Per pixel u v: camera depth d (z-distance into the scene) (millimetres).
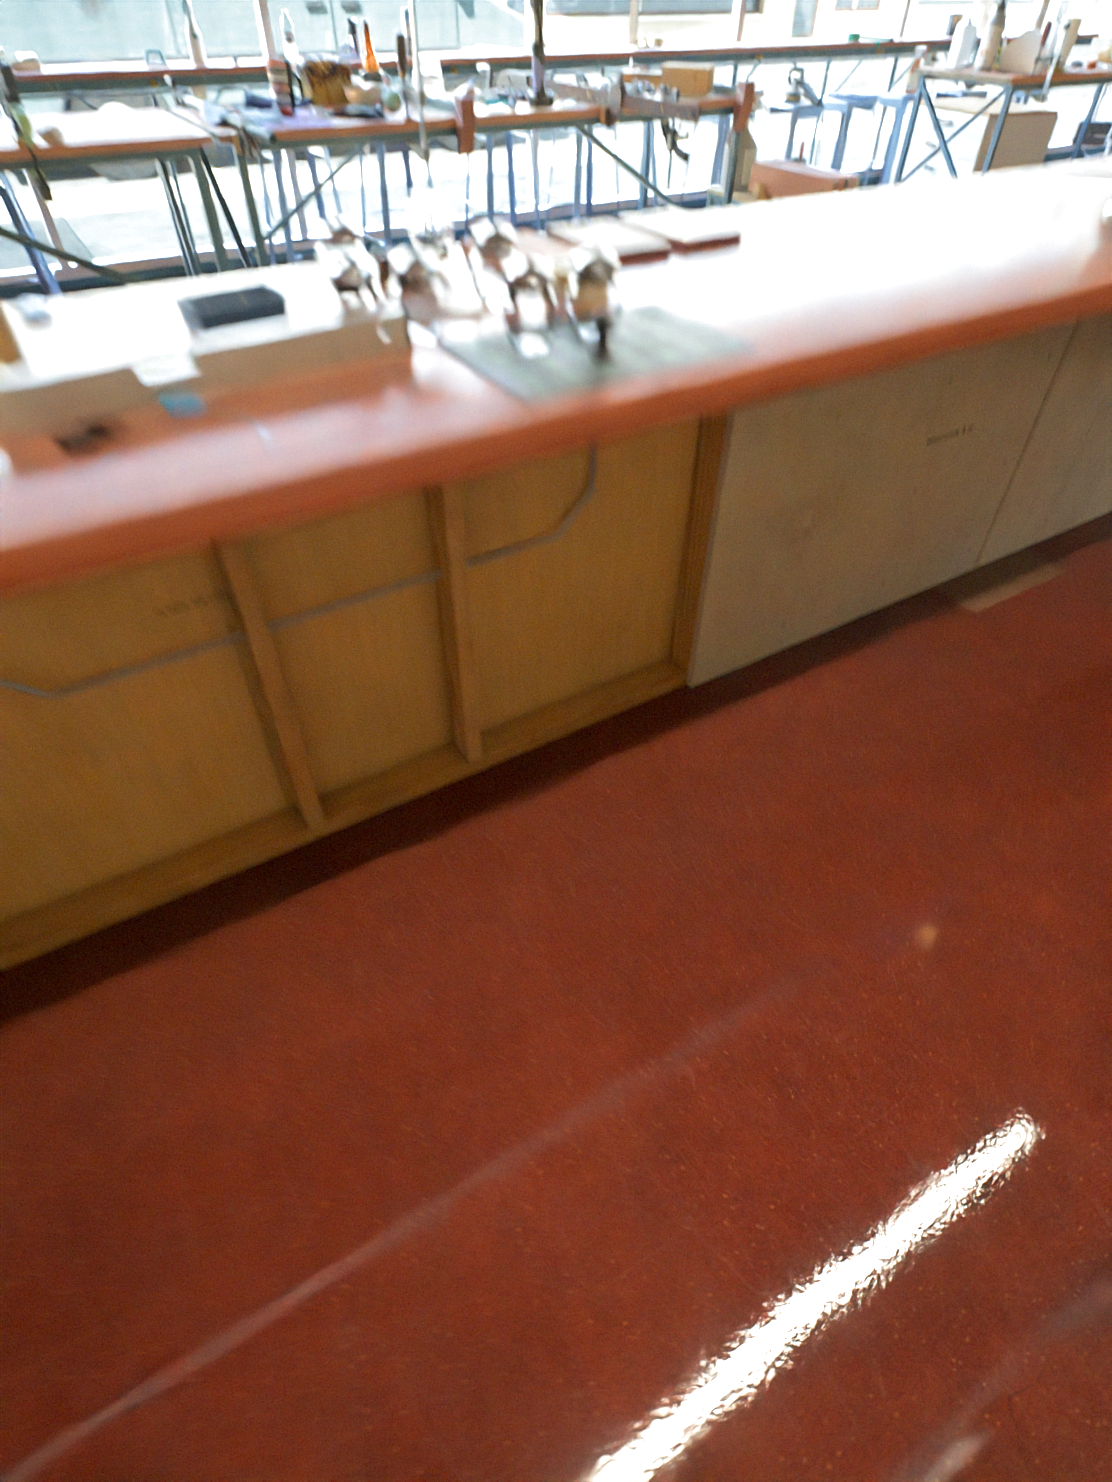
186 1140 1383
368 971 1618
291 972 1615
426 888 1764
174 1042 1508
